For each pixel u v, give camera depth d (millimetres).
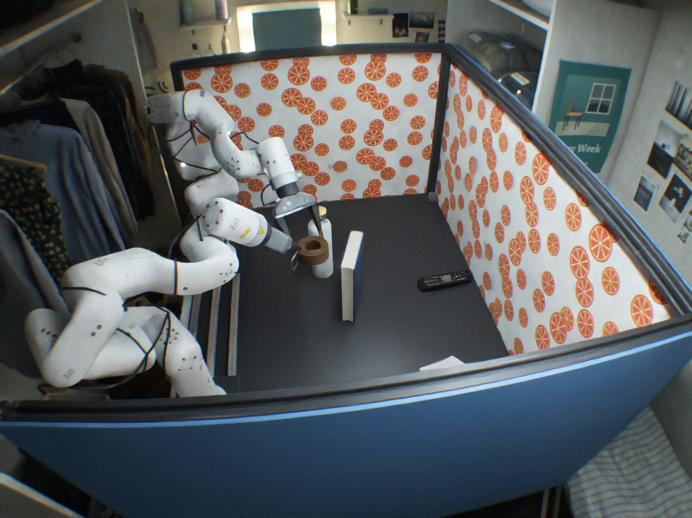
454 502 793
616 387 528
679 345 487
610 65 1057
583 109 1147
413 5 2062
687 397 1011
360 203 1779
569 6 934
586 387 499
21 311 976
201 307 1361
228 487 545
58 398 1474
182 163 1262
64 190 1315
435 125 1607
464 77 1328
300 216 1715
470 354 1232
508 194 1143
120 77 1570
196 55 2012
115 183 1471
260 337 1278
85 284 610
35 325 607
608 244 740
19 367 1164
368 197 1805
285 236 950
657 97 1050
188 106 1107
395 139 1637
